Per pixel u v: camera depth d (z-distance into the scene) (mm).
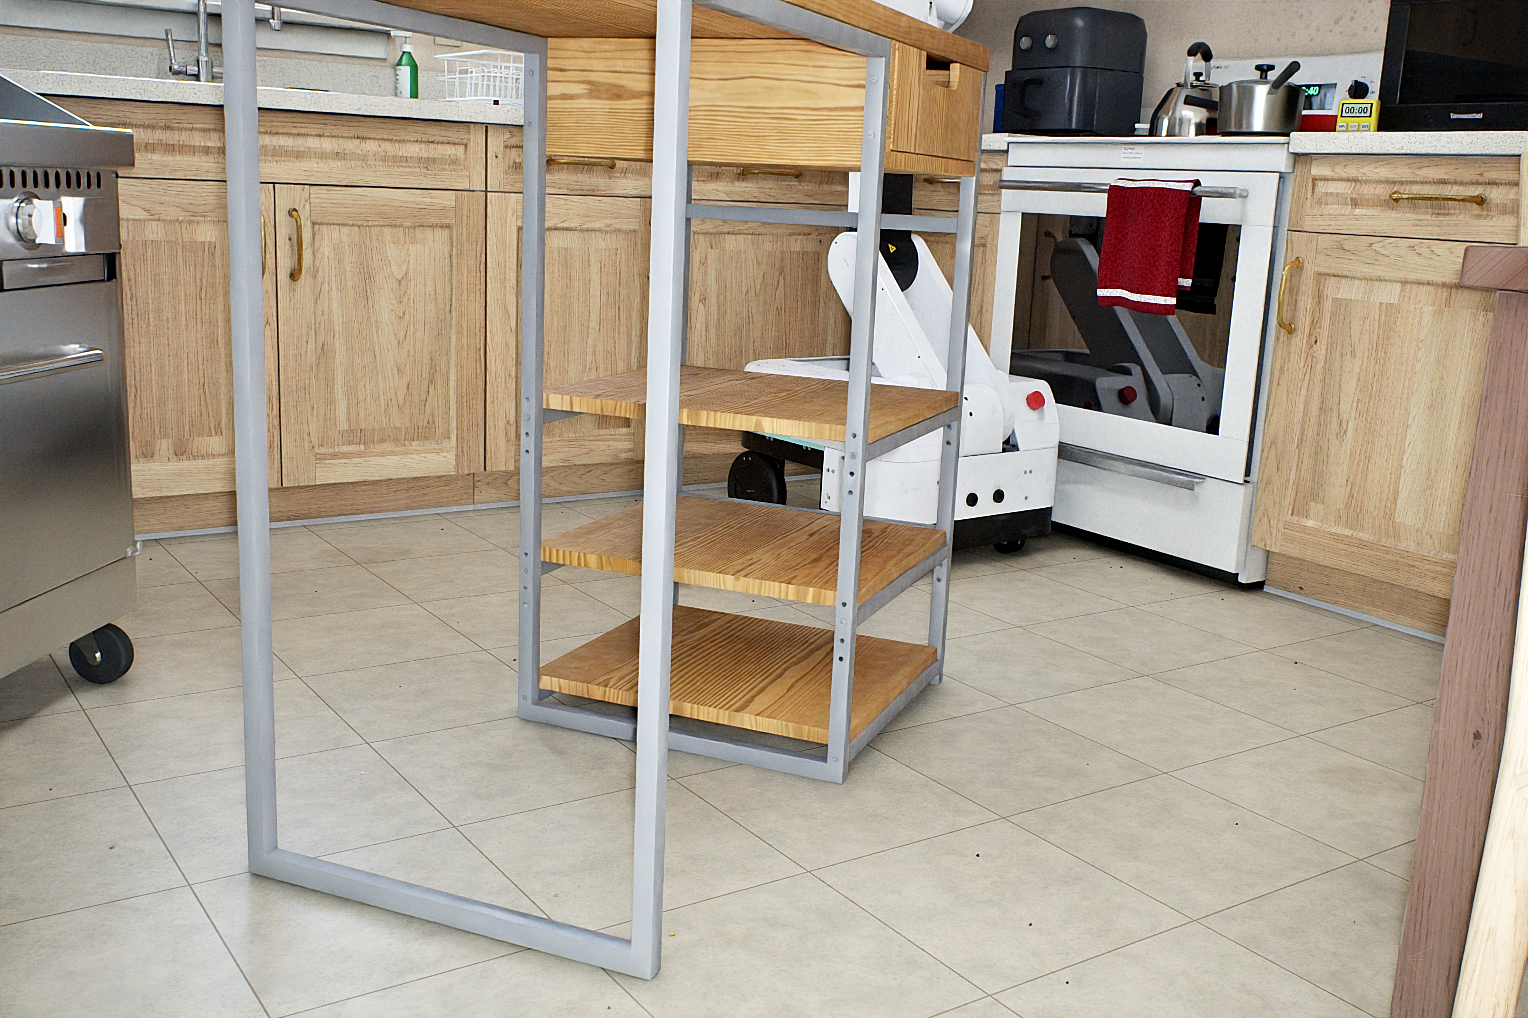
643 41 1887
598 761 1982
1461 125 2705
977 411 3046
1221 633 2710
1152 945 1558
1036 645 2585
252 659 1567
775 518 2327
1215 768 2057
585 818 1804
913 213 3741
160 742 1978
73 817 1743
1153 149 3058
